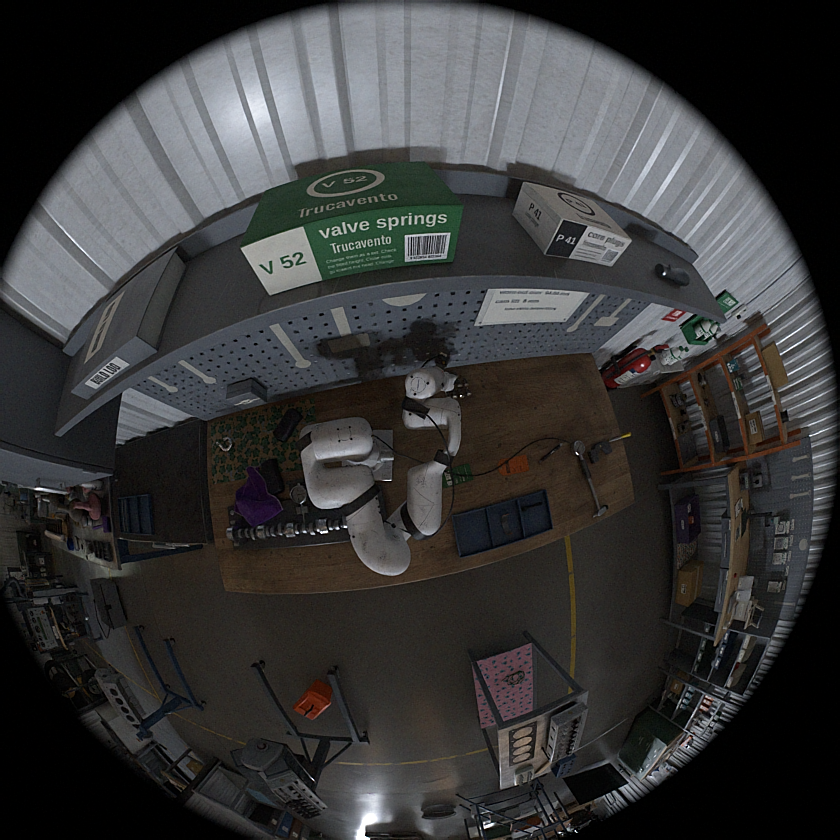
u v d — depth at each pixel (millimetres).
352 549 766
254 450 843
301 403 884
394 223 168
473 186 254
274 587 725
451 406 549
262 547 745
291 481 736
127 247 175
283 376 712
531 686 1121
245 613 1433
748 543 601
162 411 738
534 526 773
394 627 1449
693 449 1421
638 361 912
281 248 165
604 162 177
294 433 857
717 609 589
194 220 210
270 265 178
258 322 219
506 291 511
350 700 1256
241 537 679
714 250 233
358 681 1316
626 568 1480
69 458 240
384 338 645
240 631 1385
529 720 571
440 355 642
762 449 593
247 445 847
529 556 1561
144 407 666
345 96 113
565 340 793
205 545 1558
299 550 761
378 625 1452
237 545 689
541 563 1544
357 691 1286
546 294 525
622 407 1833
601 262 233
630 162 142
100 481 765
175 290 229
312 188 169
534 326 685
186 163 118
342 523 701
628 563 1490
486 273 220
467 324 641
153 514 767
